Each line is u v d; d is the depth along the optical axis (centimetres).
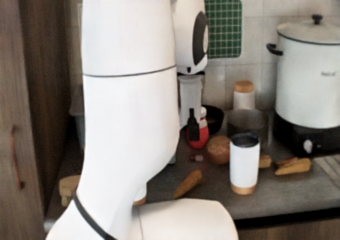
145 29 42.6
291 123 135.8
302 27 131.9
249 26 158.1
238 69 162.7
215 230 49.4
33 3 106.1
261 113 144.0
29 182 106.1
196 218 49.7
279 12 157.2
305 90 129.7
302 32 128.9
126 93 43.0
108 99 43.5
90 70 44.3
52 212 111.8
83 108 155.8
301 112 132.3
